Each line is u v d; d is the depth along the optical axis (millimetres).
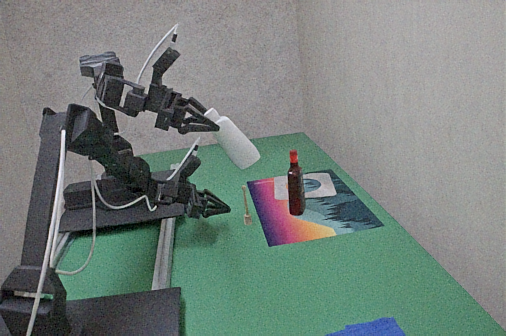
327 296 704
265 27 1885
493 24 586
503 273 650
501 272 656
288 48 1937
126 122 1964
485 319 582
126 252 927
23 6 1683
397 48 946
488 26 600
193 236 973
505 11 551
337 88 1466
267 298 719
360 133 1304
